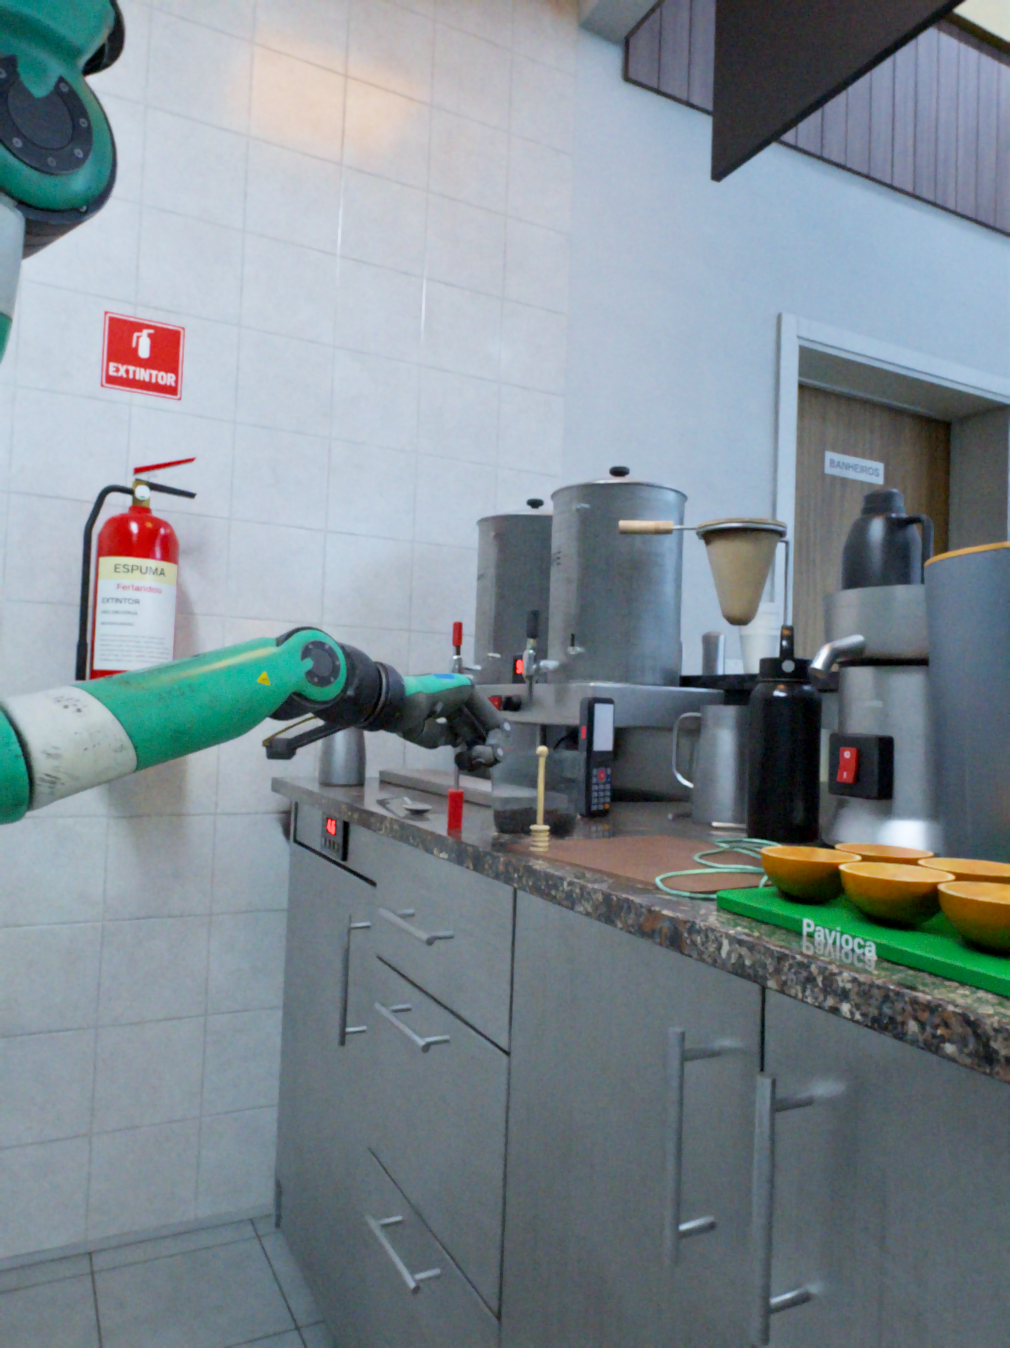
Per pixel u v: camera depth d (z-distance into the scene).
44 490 1.762
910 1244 0.551
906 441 3.142
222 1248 1.803
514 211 2.231
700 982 0.730
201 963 1.875
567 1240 0.880
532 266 2.250
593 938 0.867
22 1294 1.642
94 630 1.686
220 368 1.913
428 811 1.370
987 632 0.788
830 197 2.707
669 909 0.736
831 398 2.988
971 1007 0.507
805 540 2.926
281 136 1.979
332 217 2.026
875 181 2.785
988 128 3.006
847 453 3.016
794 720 1.168
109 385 1.816
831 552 2.976
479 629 1.890
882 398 3.047
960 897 0.575
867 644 1.026
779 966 0.622
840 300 2.717
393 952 1.317
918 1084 0.552
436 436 2.128
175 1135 1.847
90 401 1.801
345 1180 1.504
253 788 1.928
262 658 0.760
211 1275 1.717
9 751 0.598
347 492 2.030
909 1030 0.530
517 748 2.208
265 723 1.941
